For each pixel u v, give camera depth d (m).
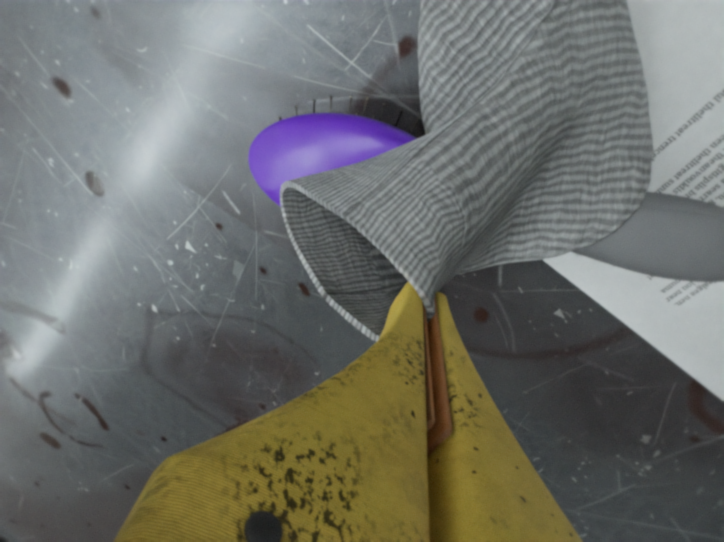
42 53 0.312
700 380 0.286
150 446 0.504
